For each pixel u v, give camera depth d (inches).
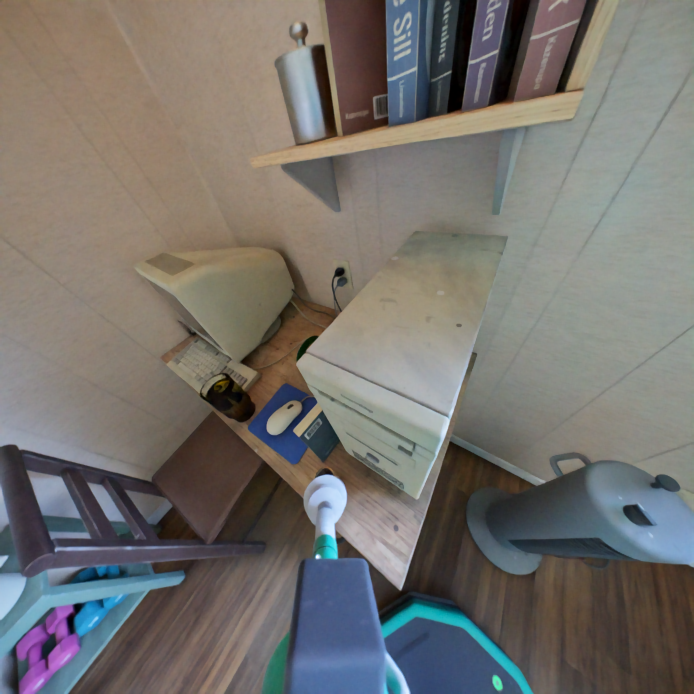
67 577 34.56
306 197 25.32
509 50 9.53
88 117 23.71
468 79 9.11
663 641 26.36
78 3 21.13
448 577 32.91
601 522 15.24
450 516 37.70
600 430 24.05
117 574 32.99
